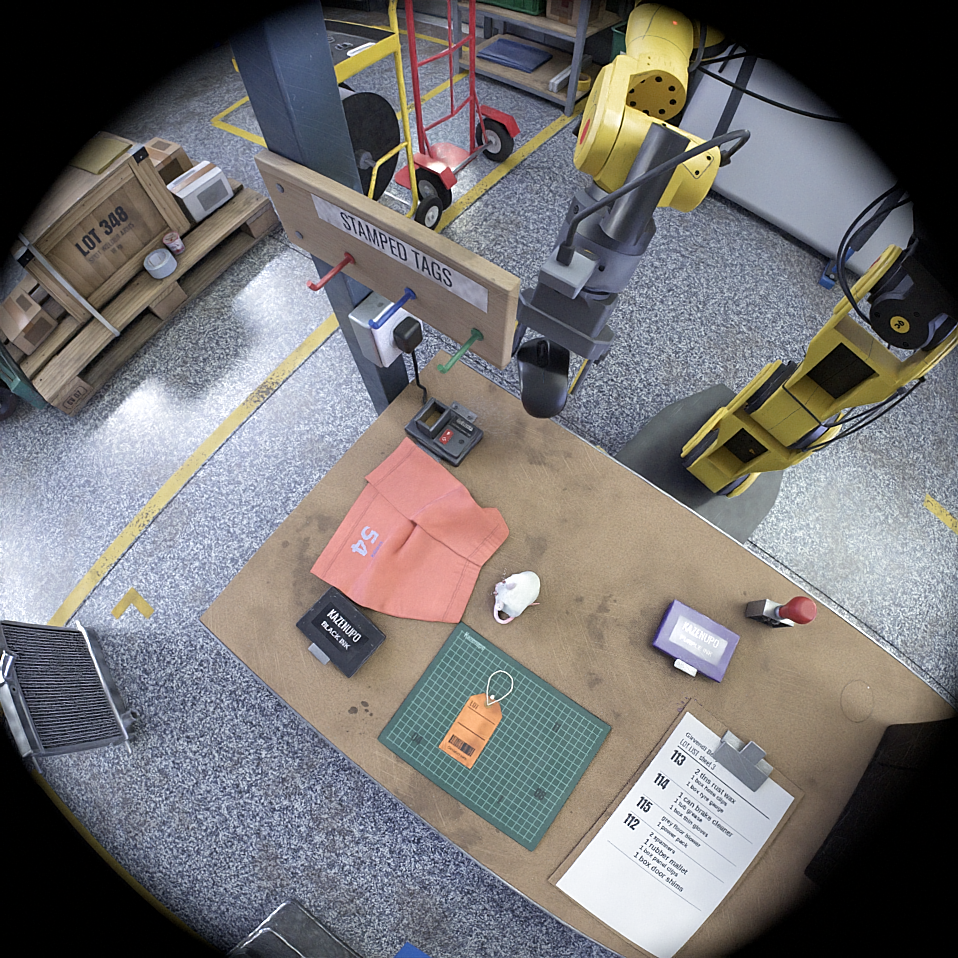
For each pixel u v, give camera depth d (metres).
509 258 1.839
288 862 1.179
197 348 1.707
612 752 0.609
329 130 0.380
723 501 1.340
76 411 1.616
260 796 1.235
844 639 0.653
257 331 1.728
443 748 0.607
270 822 1.213
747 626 0.661
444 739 0.611
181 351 1.704
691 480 1.361
